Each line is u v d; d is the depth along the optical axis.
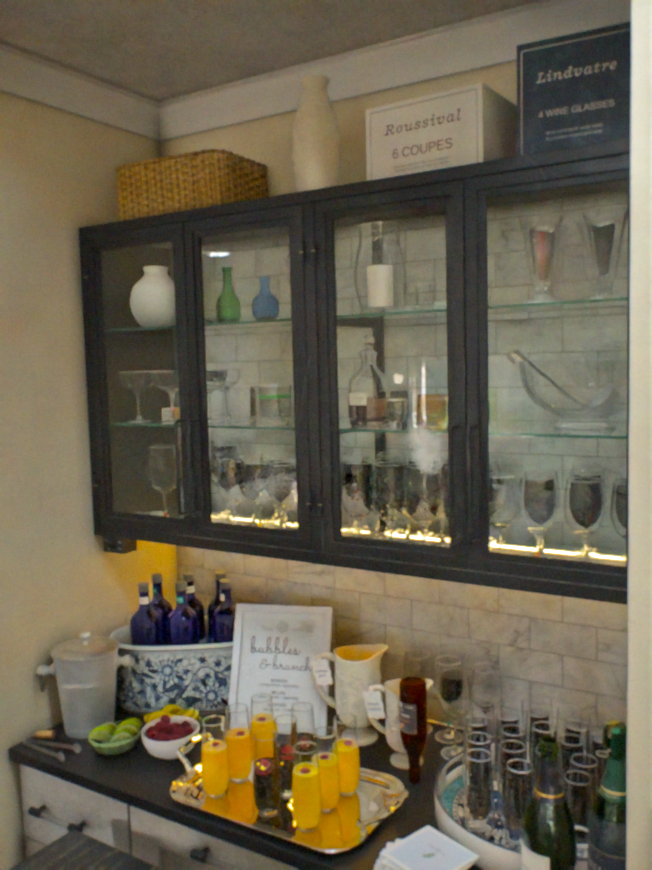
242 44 1.857
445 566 1.610
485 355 1.533
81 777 1.799
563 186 1.429
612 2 1.622
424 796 1.675
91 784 1.783
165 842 1.707
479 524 1.564
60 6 1.639
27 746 1.944
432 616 1.994
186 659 2.068
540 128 1.491
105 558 2.195
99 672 1.963
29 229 1.959
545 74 1.478
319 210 1.695
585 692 1.806
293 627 2.046
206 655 2.070
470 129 1.571
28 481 1.973
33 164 1.965
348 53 1.914
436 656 1.998
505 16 1.717
